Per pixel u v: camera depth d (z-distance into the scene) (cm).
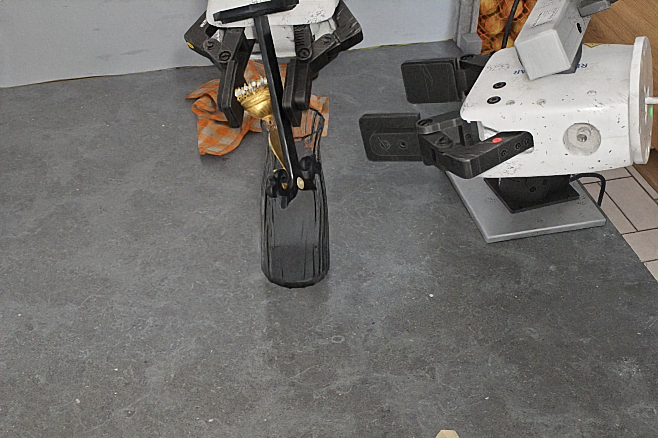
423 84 61.1
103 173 118.2
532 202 111.4
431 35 148.2
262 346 93.8
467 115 51.4
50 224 109.6
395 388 89.4
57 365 91.4
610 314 98.0
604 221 109.8
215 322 96.5
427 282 101.9
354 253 105.8
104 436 84.4
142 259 104.6
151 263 104.0
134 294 99.9
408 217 111.3
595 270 103.8
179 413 86.7
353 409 87.3
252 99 61.8
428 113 130.8
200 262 104.3
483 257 105.4
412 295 100.2
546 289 101.1
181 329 95.6
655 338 95.2
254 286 101.1
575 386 89.8
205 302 99.0
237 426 85.5
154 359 92.2
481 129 53.4
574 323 96.9
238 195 114.6
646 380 90.5
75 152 122.0
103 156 121.3
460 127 52.8
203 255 105.2
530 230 107.8
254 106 62.0
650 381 90.4
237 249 106.2
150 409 87.0
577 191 114.2
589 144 50.5
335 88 136.3
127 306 98.3
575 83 50.2
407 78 61.3
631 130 49.0
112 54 136.8
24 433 84.5
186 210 112.0
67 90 135.2
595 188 269.3
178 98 133.6
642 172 273.6
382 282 101.8
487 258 105.3
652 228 254.6
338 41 64.0
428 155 52.6
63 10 131.0
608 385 89.9
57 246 106.3
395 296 100.0
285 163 62.8
